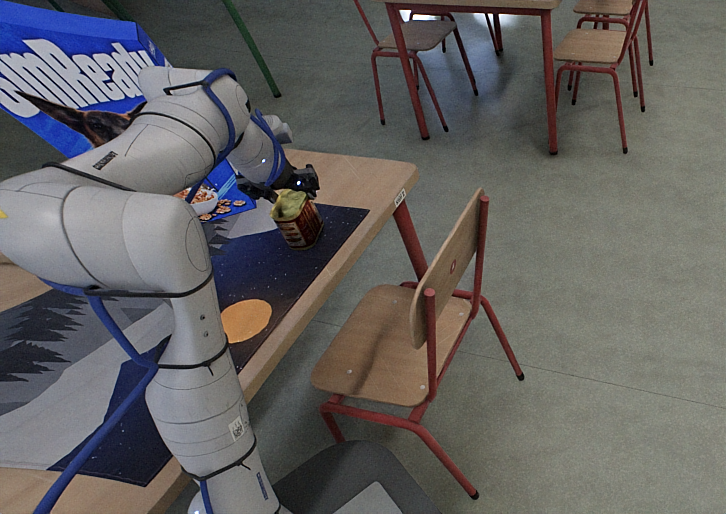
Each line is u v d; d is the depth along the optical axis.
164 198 0.463
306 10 3.793
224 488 0.621
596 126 2.486
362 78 2.999
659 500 1.295
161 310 0.920
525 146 2.410
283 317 0.891
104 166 0.506
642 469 1.350
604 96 2.673
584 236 1.974
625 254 1.893
